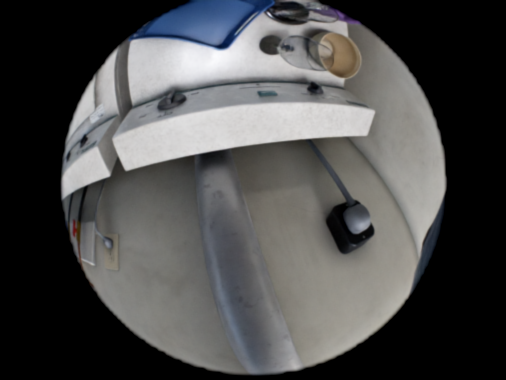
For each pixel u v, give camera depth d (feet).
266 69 1.368
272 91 1.196
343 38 0.911
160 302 0.859
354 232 1.089
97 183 1.555
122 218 1.291
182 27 0.785
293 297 0.971
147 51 0.848
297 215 1.414
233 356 0.605
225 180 1.212
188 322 0.791
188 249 1.187
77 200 1.309
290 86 1.371
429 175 0.885
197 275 1.059
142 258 1.077
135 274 0.965
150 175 1.665
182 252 1.166
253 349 0.495
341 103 1.220
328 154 1.952
